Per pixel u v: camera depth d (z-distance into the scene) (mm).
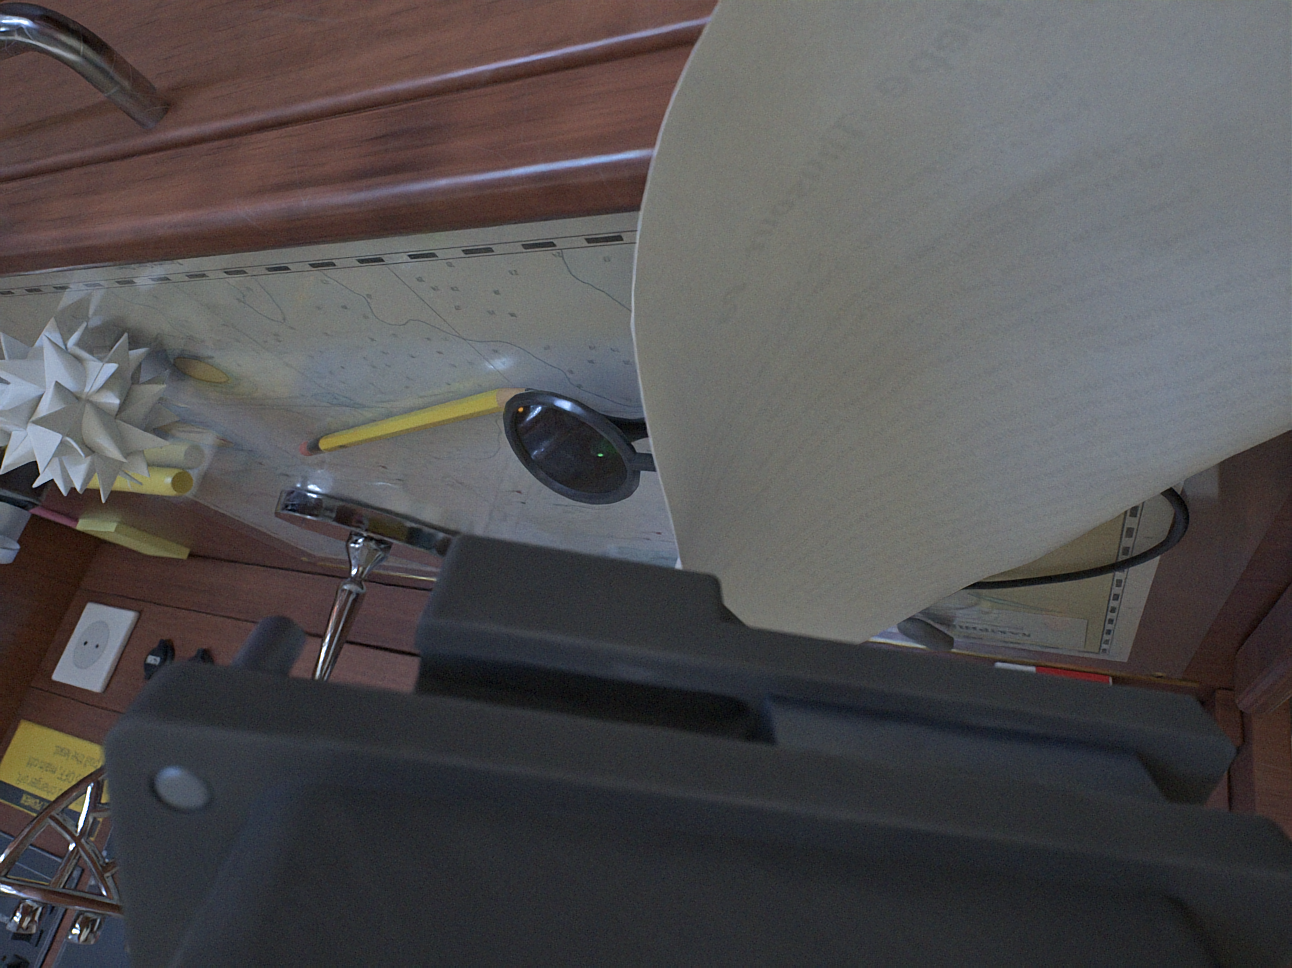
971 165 114
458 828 64
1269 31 88
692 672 83
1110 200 116
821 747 79
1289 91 94
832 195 121
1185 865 71
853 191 121
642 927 60
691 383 133
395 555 520
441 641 81
